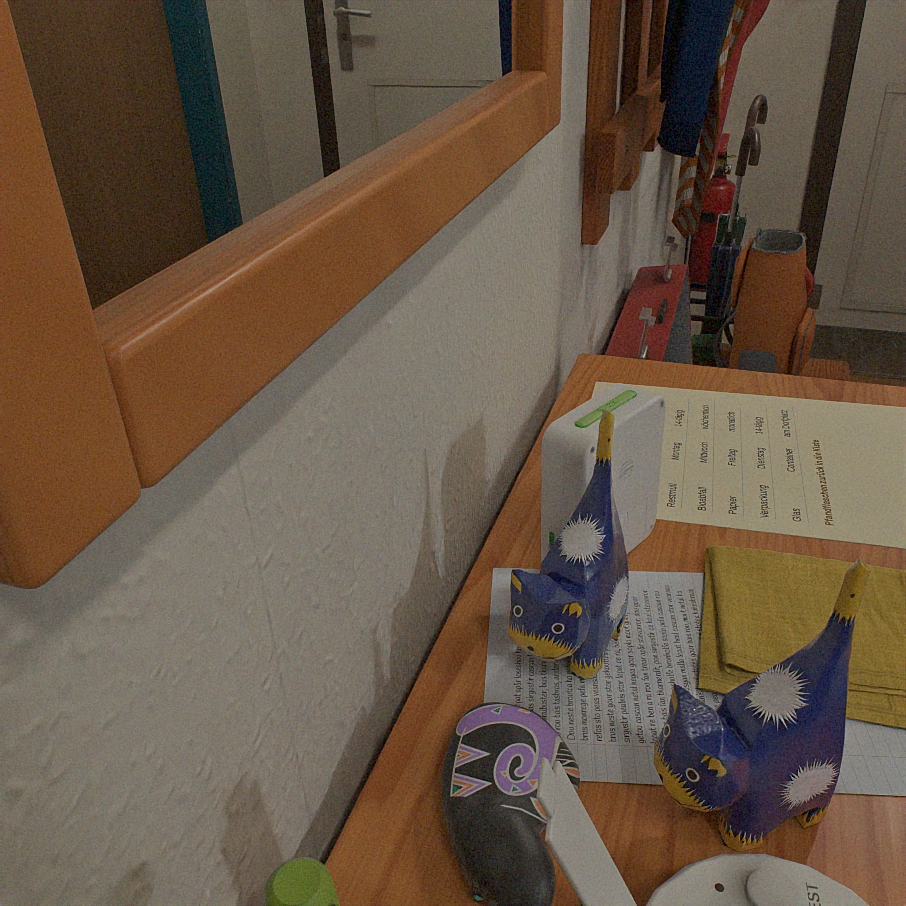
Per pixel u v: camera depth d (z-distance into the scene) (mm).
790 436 716
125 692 278
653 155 1392
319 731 432
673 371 826
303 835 431
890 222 2483
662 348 1045
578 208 870
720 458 691
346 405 408
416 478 517
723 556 567
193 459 295
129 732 283
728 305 1977
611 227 1087
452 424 570
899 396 767
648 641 520
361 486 439
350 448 419
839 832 409
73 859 265
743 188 2576
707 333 1987
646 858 402
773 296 1606
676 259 2120
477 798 400
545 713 476
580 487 519
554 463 526
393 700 535
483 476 665
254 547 344
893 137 2372
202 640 317
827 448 698
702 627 523
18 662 232
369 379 429
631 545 591
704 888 353
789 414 747
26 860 245
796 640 510
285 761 399
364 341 417
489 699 486
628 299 1207
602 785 436
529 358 757
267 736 378
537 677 499
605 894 306
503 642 524
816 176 2481
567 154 786
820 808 403
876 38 2269
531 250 708
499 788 402
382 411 451
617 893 318
